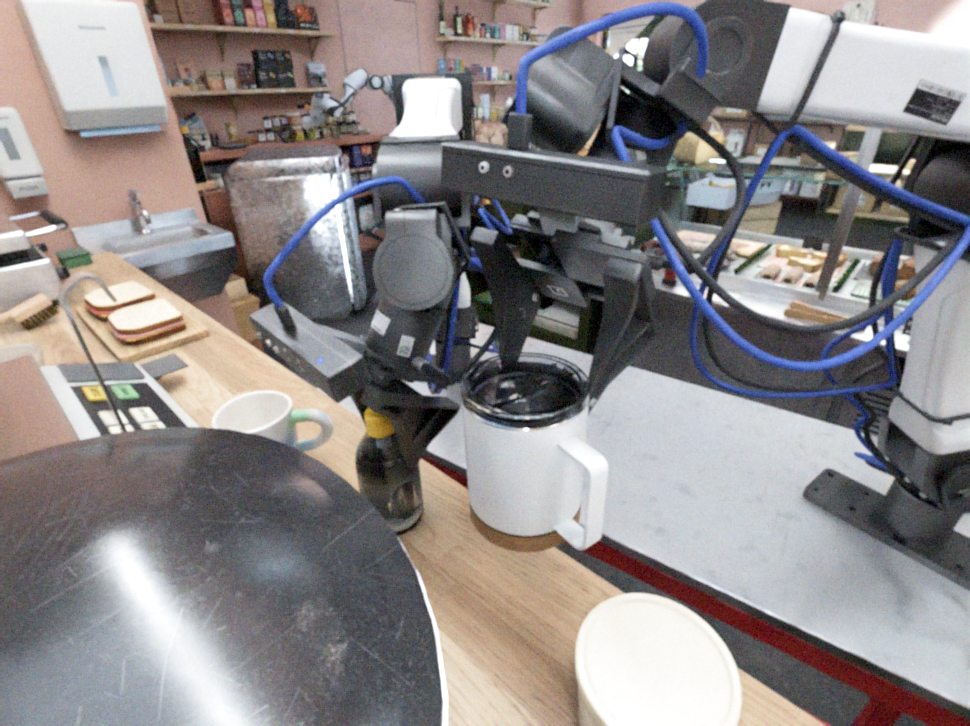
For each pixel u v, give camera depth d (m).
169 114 1.735
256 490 0.216
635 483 0.621
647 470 0.641
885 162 5.009
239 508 0.204
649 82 0.310
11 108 1.383
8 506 0.201
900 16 4.550
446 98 0.510
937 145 0.378
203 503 0.205
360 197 4.455
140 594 0.162
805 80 0.305
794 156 5.295
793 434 0.699
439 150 0.400
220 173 3.592
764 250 2.037
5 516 0.194
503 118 0.332
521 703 0.369
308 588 0.172
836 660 0.446
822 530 0.549
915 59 0.301
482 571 0.471
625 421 0.734
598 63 0.312
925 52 0.299
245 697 0.139
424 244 0.339
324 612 0.166
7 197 1.496
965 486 0.455
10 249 0.992
